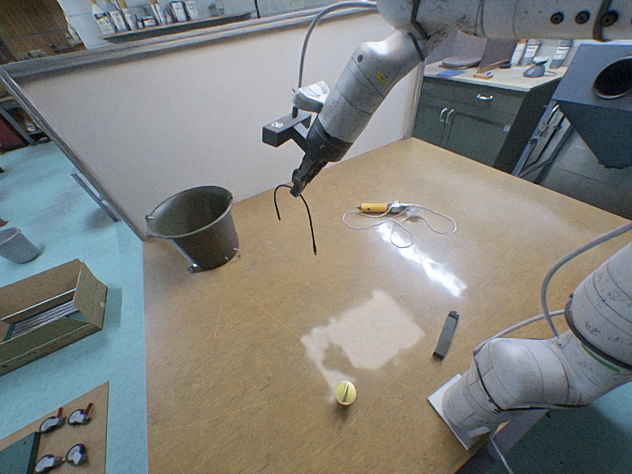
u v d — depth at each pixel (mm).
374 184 1284
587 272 782
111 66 799
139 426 1268
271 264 970
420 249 933
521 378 327
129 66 819
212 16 2464
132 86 851
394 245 963
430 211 1080
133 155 971
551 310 710
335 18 1026
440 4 215
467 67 2067
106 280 2056
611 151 1501
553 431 1066
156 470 561
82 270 1735
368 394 617
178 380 697
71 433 1279
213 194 1007
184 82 913
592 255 824
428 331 710
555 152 2016
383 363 664
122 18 2117
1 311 1737
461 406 485
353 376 650
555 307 715
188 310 862
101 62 783
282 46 994
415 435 550
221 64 934
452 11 213
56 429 1301
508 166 2126
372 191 1241
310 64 1086
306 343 728
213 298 886
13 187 3711
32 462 1193
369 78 298
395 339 705
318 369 673
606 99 1318
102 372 1496
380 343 702
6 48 4551
